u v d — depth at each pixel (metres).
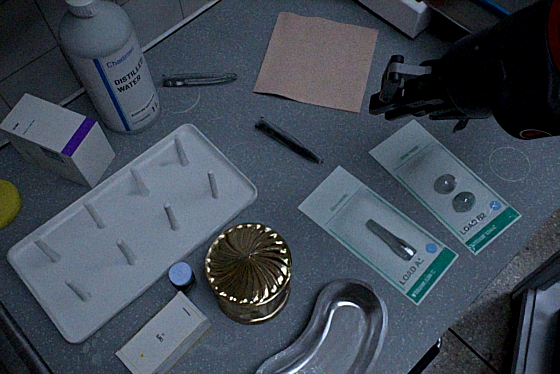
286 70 0.868
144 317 0.697
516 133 0.447
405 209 0.760
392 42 0.896
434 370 1.526
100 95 0.737
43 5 0.714
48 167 0.781
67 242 0.741
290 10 0.932
